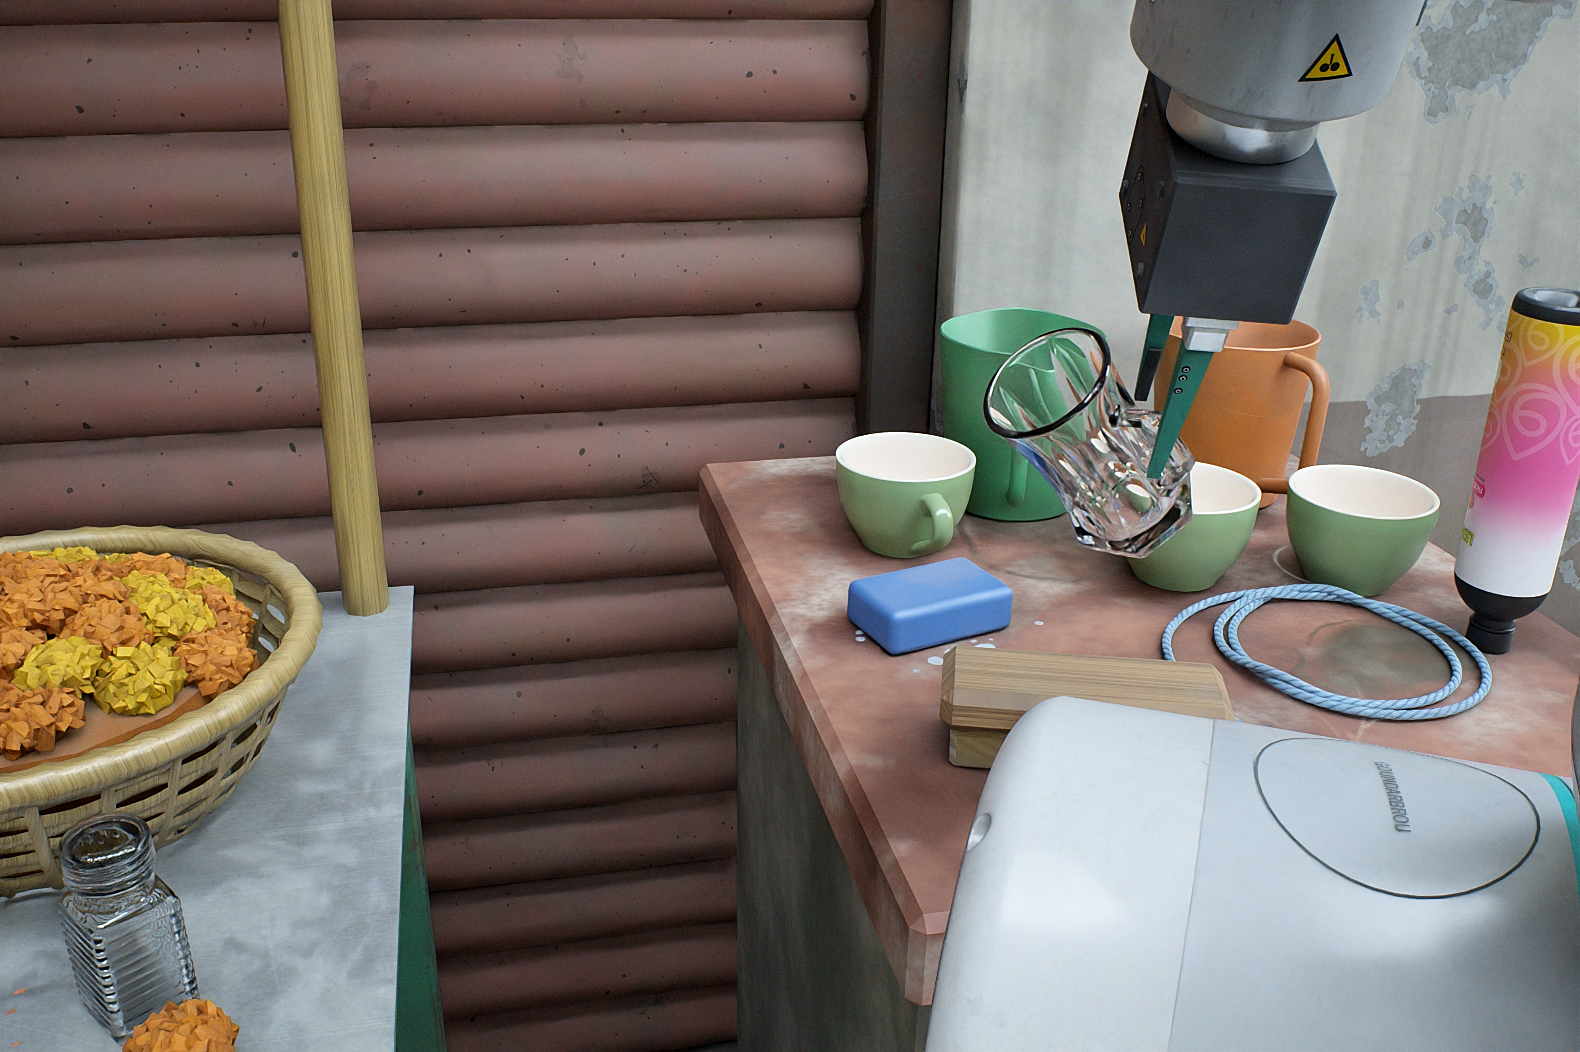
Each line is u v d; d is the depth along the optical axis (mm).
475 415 1100
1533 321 728
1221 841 236
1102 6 1016
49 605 703
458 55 989
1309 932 223
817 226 1106
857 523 912
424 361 1068
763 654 866
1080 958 228
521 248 1057
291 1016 615
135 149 971
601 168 1038
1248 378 951
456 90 992
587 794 1242
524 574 1148
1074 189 1066
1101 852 238
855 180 1083
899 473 966
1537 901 221
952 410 969
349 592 971
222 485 1062
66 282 986
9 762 649
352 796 774
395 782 788
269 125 983
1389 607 853
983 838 247
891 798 664
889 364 1124
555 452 1117
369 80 976
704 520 1065
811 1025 954
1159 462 626
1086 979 227
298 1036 604
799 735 778
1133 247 570
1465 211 1150
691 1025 1370
